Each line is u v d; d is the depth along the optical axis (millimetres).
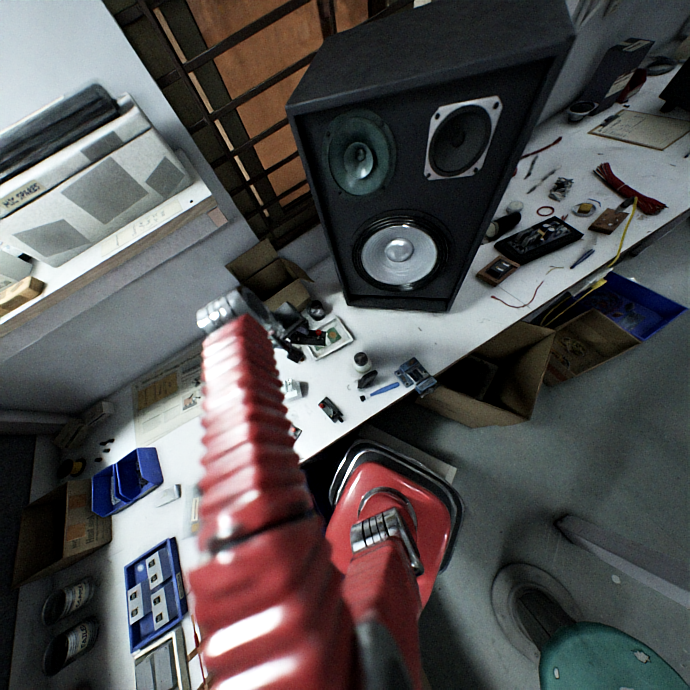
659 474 1122
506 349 1201
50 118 356
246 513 134
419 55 324
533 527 1151
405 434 1462
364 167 450
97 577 755
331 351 867
